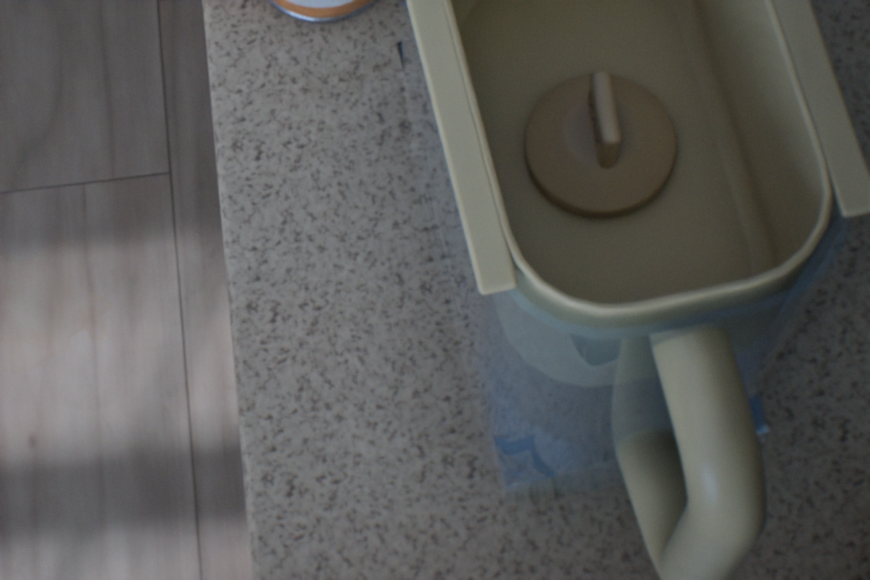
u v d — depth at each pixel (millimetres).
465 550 741
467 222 540
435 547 743
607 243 623
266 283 791
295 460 763
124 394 1722
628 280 618
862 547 721
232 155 814
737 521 530
